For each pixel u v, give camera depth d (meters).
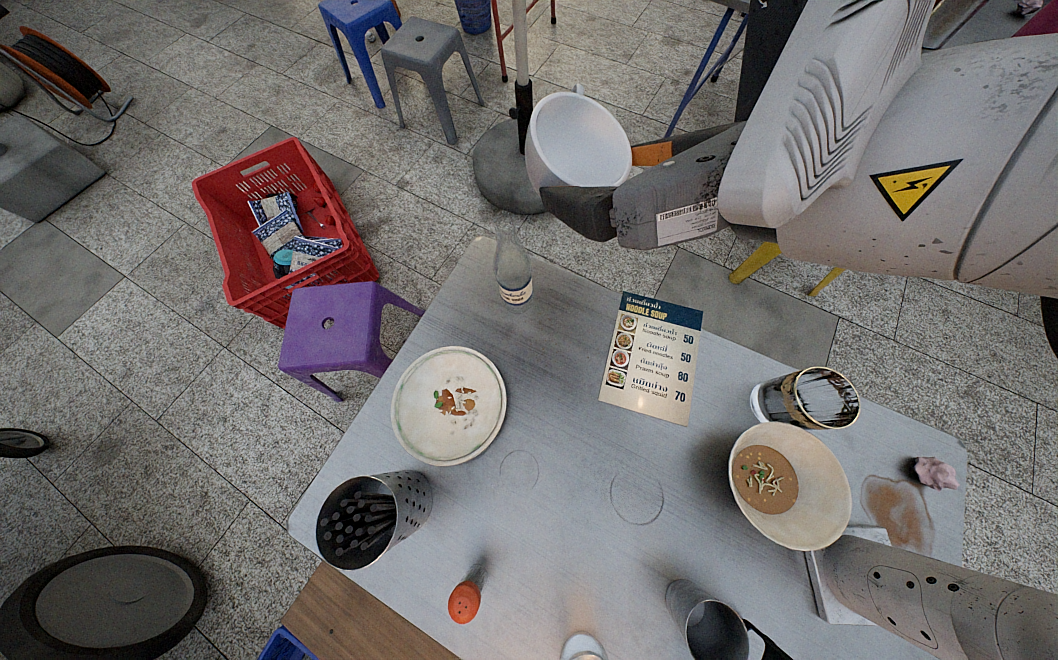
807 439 0.437
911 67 0.098
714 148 0.160
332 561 0.349
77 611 0.669
